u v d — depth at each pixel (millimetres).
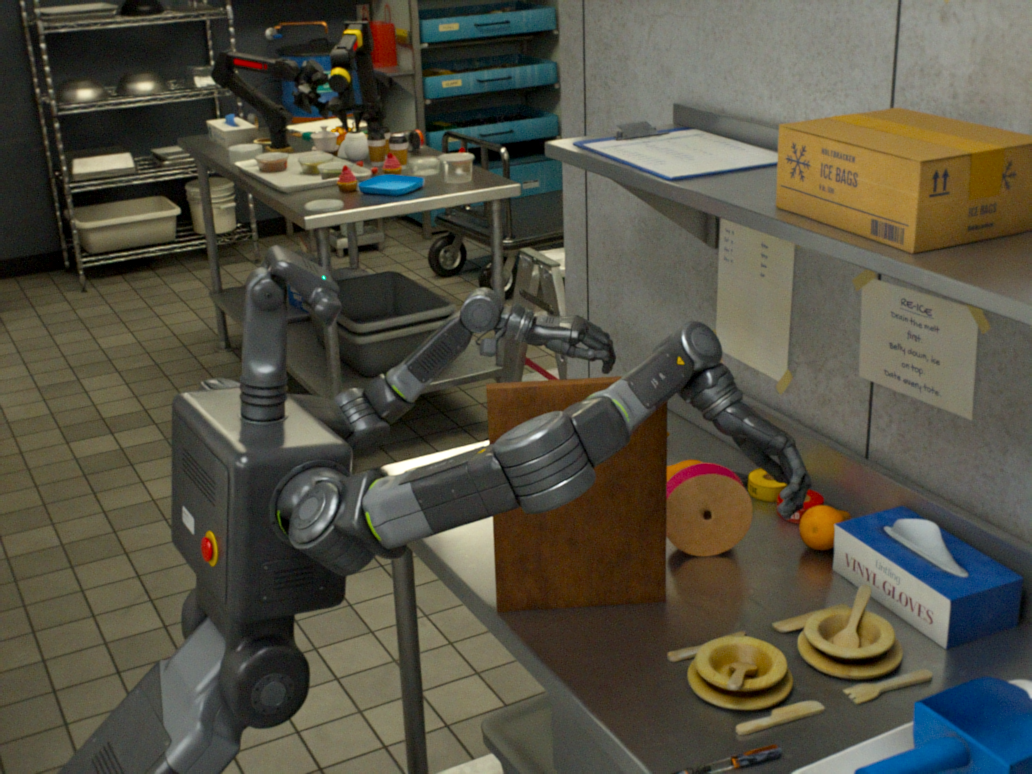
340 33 6999
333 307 1738
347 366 4588
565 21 2626
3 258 6573
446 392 4999
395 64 6869
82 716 3173
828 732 1593
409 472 1638
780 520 2095
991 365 1803
